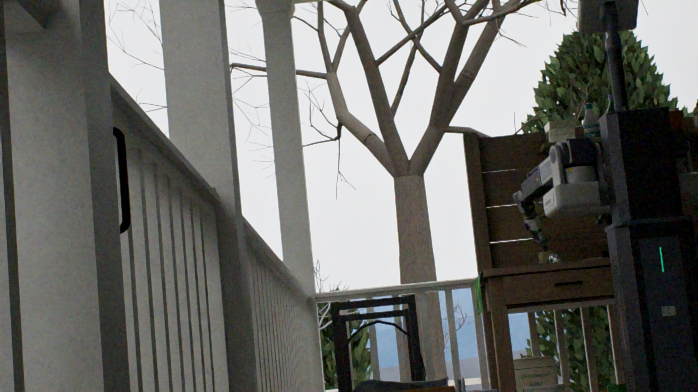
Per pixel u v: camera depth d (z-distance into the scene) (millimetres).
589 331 5541
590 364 5520
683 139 4572
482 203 5516
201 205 2438
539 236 5242
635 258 4217
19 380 1140
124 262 1701
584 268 5065
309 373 5398
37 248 1282
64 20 1317
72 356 1264
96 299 1272
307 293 5372
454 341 5554
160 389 1912
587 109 5516
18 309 1158
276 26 5747
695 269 4240
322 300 5587
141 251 1824
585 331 5542
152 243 1946
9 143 1182
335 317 4640
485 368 5532
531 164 5578
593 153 4555
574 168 4527
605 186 4448
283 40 5736
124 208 1455
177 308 2061
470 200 5522
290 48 5729
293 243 5593
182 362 2058
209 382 2386
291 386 4391
